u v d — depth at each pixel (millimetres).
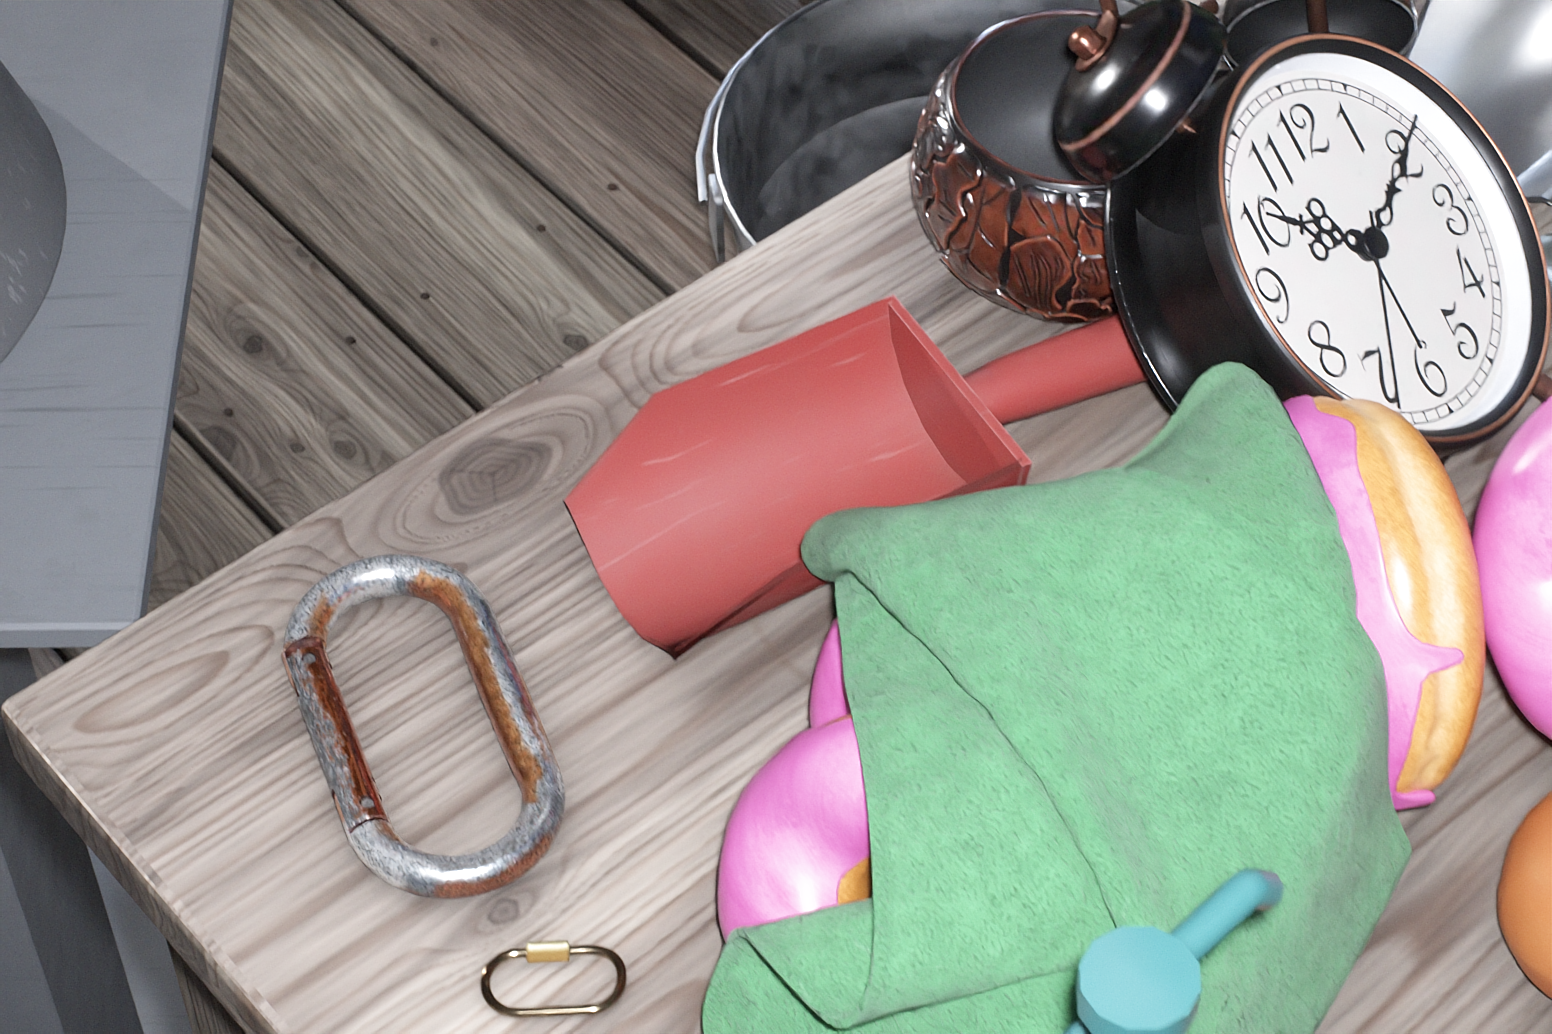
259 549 888
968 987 708
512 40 2194
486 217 2090
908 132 1904
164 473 1089
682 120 2144
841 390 899
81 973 1494
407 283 2055
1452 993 798
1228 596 739
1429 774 784
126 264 1137
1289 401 799
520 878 821
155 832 830
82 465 1080
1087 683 740
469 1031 793
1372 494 766
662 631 858
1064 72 957
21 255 1110
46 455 1082
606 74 2172
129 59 1202
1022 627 742
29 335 1116
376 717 852
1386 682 764
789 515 890
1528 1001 796
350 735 836
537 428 914
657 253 2069
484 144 2132
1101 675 742
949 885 707
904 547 770
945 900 705
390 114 2150
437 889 810
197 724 851
